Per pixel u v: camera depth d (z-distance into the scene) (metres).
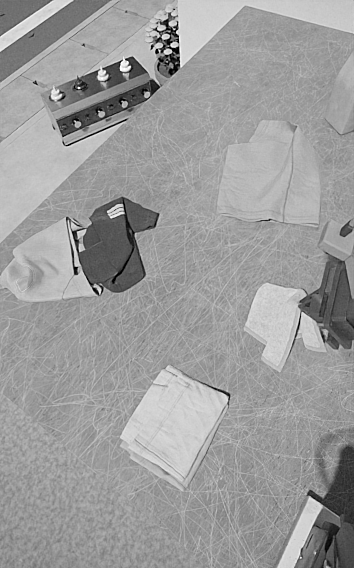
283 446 0.582
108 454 0.596
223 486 0.563
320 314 0.509
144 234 0.796
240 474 0.569
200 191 0.840
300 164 0.809
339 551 0.398
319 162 0.855
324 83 0.984
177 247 0.774
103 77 2.122
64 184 0.882
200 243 0.774
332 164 0.849
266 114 0.944
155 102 0.999
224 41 1.107
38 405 0.642
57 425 0.623
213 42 1.109
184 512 0.551
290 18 1.137
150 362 0.663
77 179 0.886
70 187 0.876
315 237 0.760
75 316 0.717
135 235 0.796
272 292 0.690
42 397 0.648
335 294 0.500
